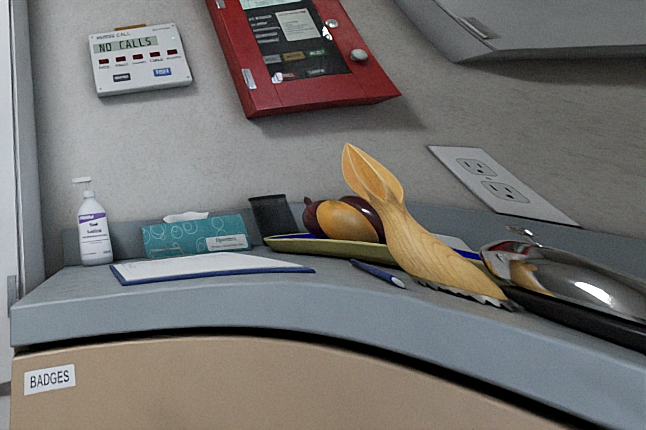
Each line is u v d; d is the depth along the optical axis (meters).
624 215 0.938
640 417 0.388
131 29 1.171
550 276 0.461
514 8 1.049
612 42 1.002
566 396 0.387
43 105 1.127
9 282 0.694
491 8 1.053
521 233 0.489
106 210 0.974
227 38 1.097
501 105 1.024
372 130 1.005
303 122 1.028
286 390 0.376
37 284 0.811
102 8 1.272
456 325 0.396
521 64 1.068
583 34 1.012
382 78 0.982
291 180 0.964
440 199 0.936
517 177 0.958
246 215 0.922
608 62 1.065
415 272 0.476
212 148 1.020
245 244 0.781
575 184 0.956
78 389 0.383
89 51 1.199
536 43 1.007
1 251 0.720
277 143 1.009
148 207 0.967
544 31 1.019
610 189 0.955
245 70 1.026
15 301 0.679
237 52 1.055
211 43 1.169
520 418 0.381
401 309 0.397
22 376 0.391
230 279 0.428
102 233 0.850
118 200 0.982
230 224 0.800
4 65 0.911
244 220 0.917
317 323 0.392
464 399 0.381
